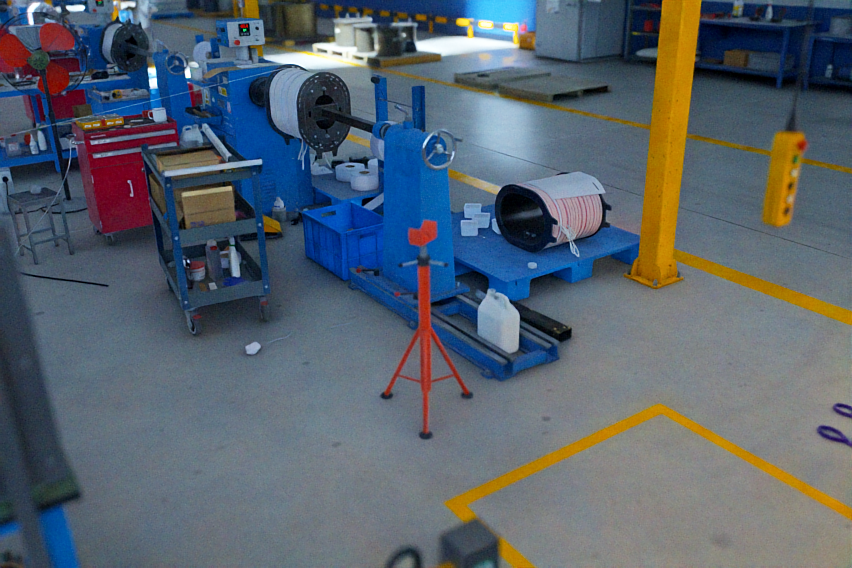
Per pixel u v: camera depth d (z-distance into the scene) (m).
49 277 5.090
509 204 5.157
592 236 5.215
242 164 3.993
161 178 3.965
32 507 1.695
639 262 4.884
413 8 18.801
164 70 7.395
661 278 4.768
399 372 3.598
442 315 4.252
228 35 5.710
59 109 9.126
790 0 11.177
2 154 7.412
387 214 4.508
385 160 4.410
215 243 4.877
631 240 5.132
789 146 2.327
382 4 19.869
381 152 5.869
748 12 11.713
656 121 4.521
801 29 11.144
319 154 5.152
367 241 4.964
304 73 5.160
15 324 1.596
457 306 4.465
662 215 4.658
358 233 4.900
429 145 4.109
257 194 4.188
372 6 20.276
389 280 4.631
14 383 1.633
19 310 1.592
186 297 4.214
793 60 11.347
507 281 4.556
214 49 8.645
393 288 4.526
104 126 5.484
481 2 16.707
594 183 5.004
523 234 5.127
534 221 5.257
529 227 5.207
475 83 11.462
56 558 1.879
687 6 4.212
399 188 4.345
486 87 11.261
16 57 6.065
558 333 4.124
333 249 4.979
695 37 4.325
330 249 5.026
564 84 10.787
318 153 5.146
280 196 6.182
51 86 6.267
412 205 4.269
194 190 4.302
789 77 11.455
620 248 5.014
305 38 16.631
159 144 5.532
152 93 5.616
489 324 4.011
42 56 5.957
